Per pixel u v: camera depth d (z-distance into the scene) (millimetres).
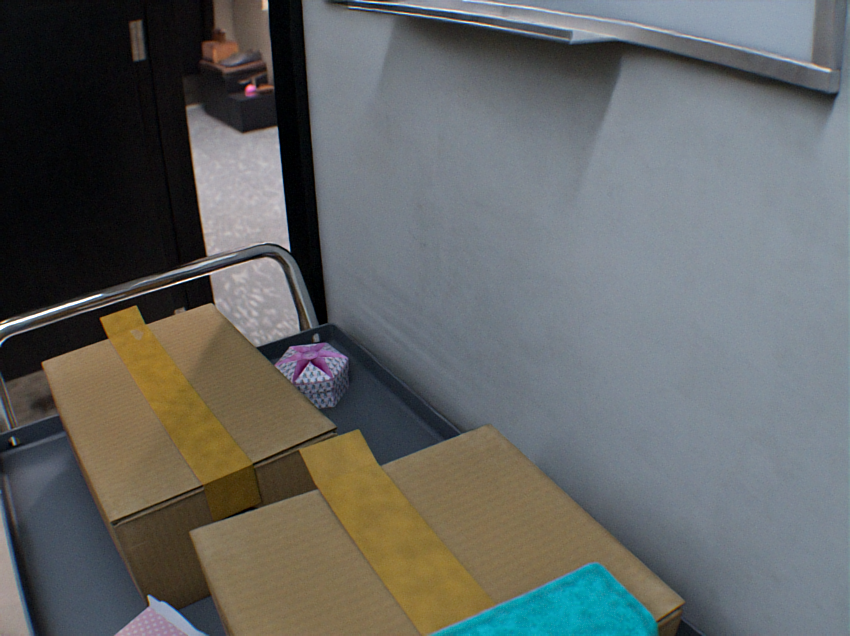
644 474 597
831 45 334
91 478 586
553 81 554
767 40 373
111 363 747
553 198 598
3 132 1635
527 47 566
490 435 550
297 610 407
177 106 1943
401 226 828
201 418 662
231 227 3535
